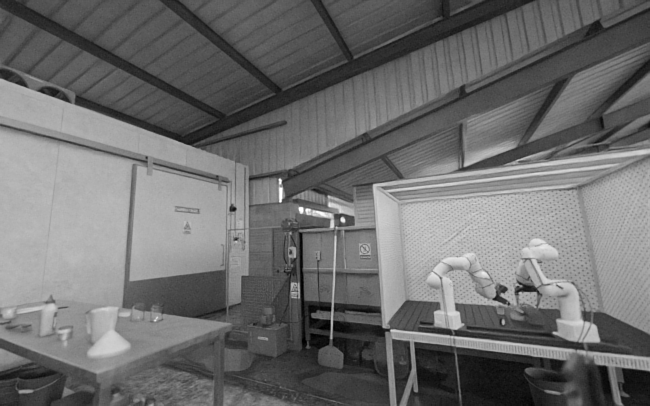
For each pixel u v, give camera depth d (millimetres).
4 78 4306
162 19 5167
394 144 5907
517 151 9887
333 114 6851
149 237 4828
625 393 2362
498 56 5297
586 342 1350
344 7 5369
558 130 9959
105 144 4434
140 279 4621
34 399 1876
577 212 2154
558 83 6274
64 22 4999
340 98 6814
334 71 6839
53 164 3850
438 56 5827
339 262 3585
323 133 6919
